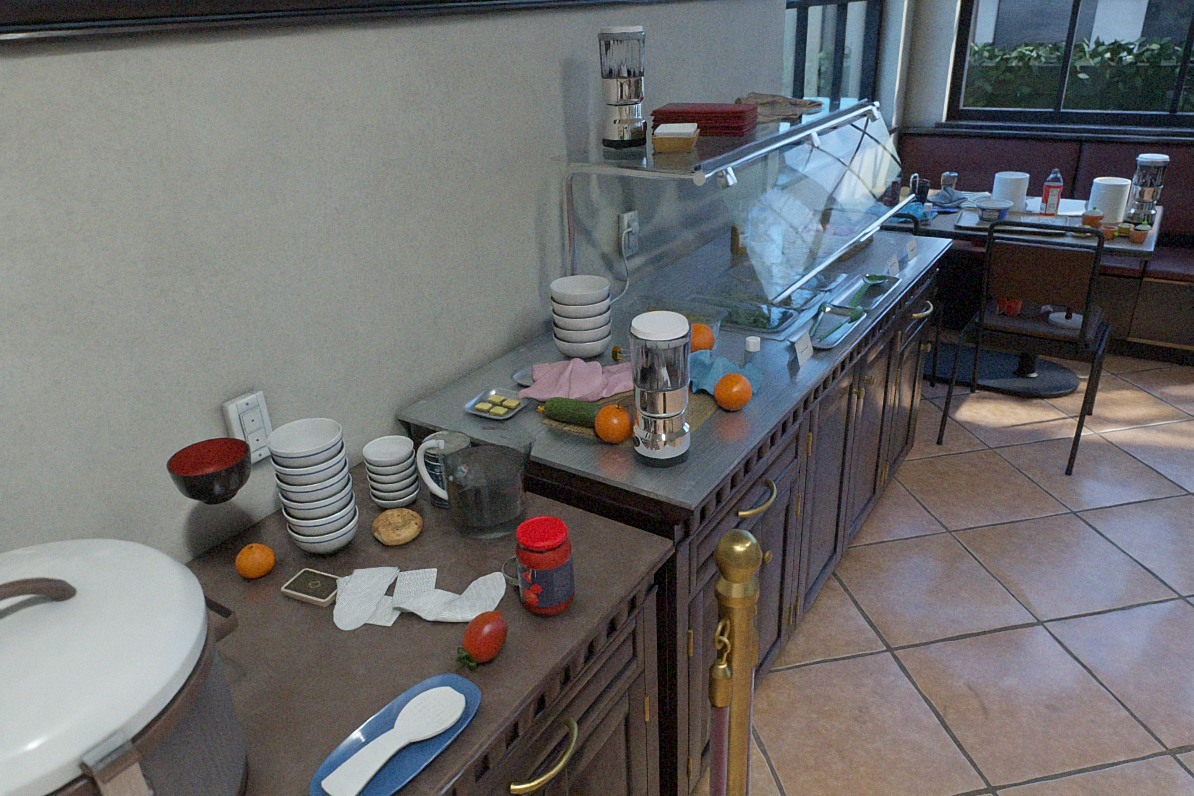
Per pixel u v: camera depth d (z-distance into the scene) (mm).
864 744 1975
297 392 1527
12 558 935
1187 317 3653
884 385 2485
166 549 1373
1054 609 2363
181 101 1243
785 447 1838
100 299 1204
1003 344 3095
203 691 866
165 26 1182
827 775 1903
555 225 2077
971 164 4279
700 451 1540
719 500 1564
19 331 1125
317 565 1379
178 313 1306
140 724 771
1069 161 4034
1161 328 3724
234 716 961
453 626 1228
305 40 1393
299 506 1326
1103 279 3778
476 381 1872
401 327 1711
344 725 1068
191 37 1235
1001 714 2036
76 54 1114
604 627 1307
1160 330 3729
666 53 2344
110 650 792
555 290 1947
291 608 1283
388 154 1590
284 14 1343
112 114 1166
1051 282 2845
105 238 1193
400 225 1652
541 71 1912
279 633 1233
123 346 1245
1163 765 1884
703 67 2536
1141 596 2395
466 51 1704
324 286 1529
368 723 1049
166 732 800
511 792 1173
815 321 2044
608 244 2297
